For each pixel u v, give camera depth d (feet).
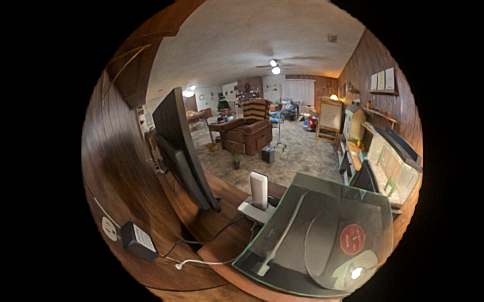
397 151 0.556
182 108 0.839
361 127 3.562
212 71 10.527
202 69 8.742
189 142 1.004
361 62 2.110
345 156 4.496
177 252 0.553
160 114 1.360
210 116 24.107
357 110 3.369
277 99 19.587
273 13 1.503
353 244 0.382
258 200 0.986
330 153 6.766
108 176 0.213
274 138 9.745
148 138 6.425
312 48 4.408
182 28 1.499
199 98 21.536
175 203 1.949
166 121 1.199
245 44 4.860
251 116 7.924
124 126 0.888
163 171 2.964
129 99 1.195
